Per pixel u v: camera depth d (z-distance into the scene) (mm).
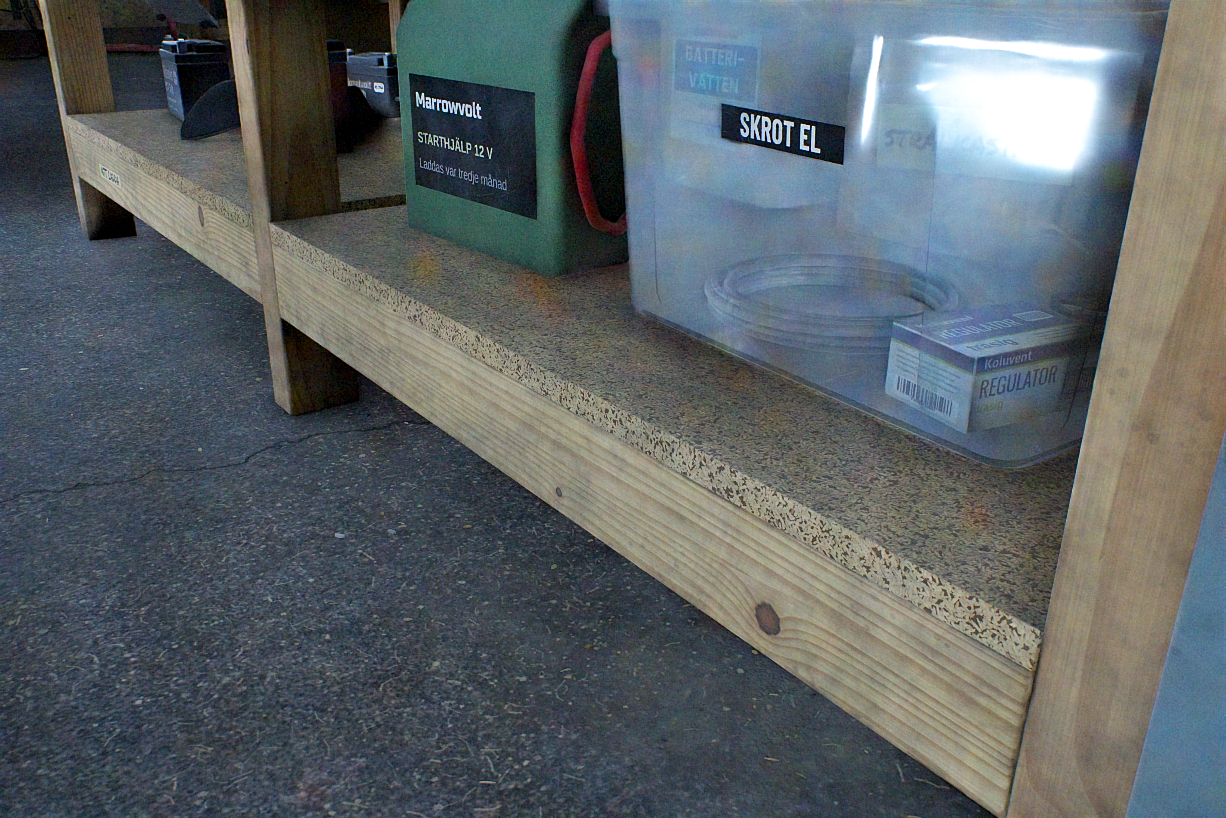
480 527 813
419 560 768
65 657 657
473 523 819
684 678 644
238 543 787
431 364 725
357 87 1415
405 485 877
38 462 910
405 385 769
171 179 1156
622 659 661
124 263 1502
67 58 1520
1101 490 339
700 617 704
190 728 598
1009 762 395
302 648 668
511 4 758
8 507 835
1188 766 317
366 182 1100
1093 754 364
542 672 648
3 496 852
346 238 879
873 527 437
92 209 1603
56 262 1503
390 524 816
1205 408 306
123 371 1111
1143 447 324
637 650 670
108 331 1229
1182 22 288
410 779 563
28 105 3070
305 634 682
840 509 451
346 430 978
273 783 559
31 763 571
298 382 996
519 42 738
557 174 744
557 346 638
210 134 1325
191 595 723
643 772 569
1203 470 311
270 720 605
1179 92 293
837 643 457
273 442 952
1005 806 402
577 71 724
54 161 2240
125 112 1575
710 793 555
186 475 890
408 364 756
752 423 534
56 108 3016
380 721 605
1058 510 452
